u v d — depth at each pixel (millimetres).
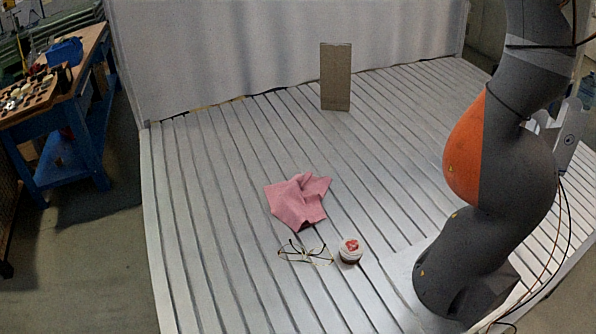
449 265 674
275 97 1560
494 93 502
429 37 1795
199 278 850
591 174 1063
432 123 1363
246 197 1080
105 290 1748
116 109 3443
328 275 852
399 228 960
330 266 874
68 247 1983
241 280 847
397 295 792
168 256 903
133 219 2208
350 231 961
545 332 1383
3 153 2056
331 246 924
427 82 1647
